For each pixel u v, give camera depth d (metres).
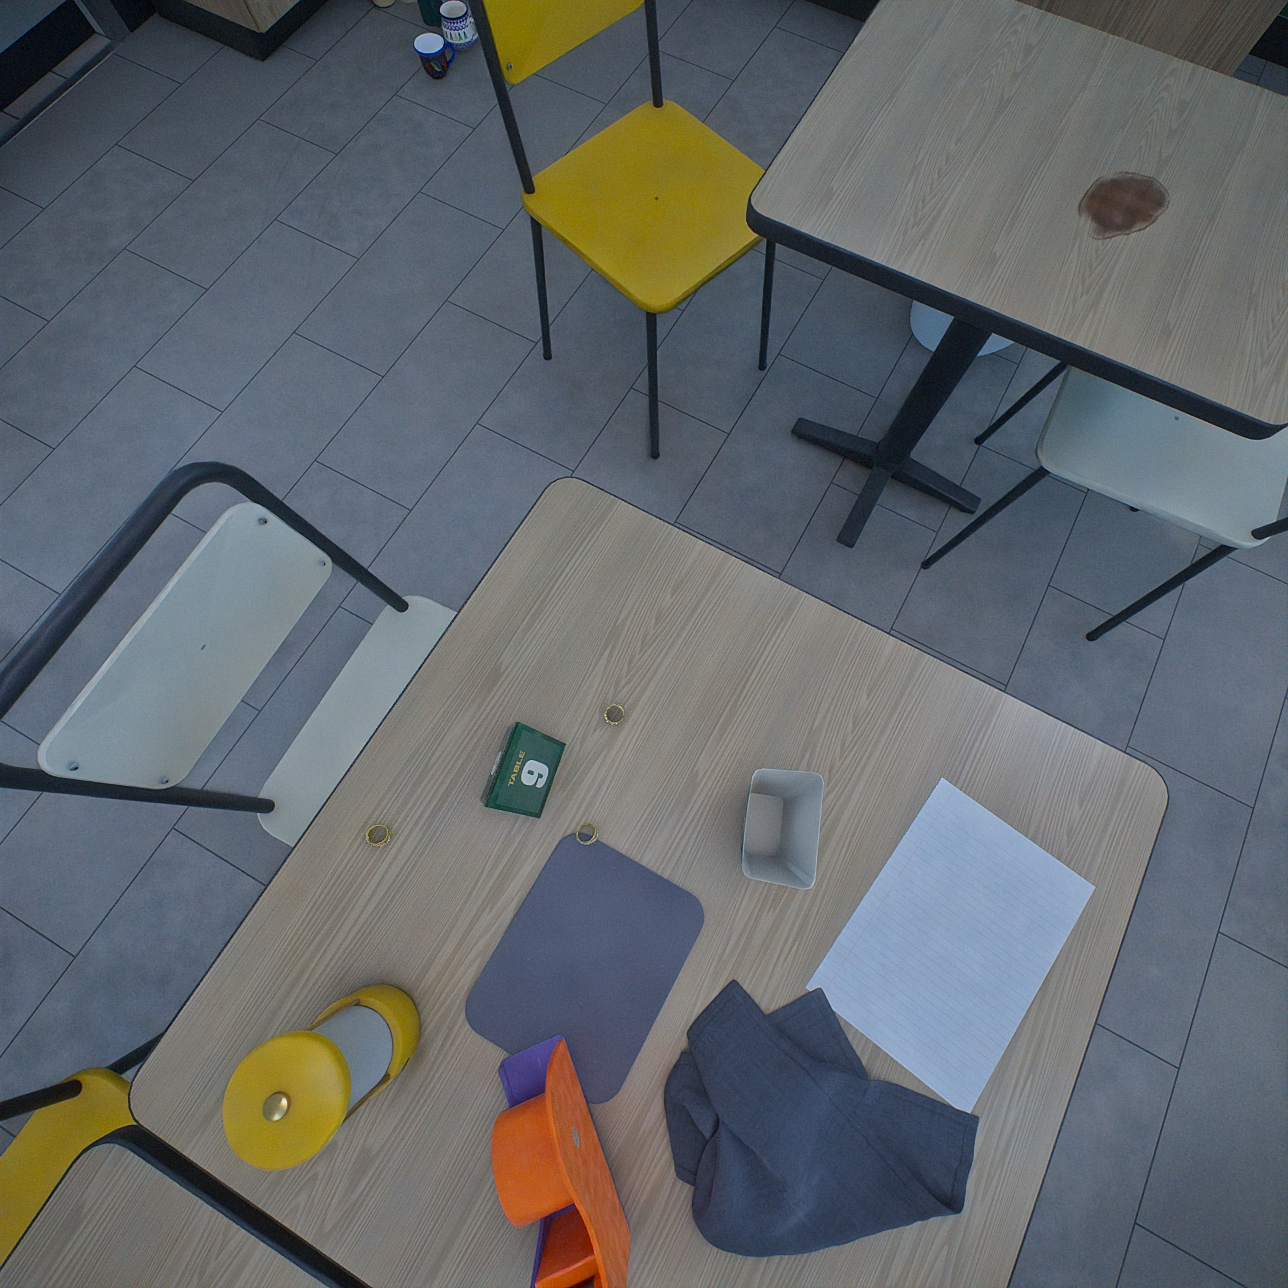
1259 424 0.741
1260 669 1.445
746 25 1.998
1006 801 0.614
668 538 0.684
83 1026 1.205
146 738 0.671
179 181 1.781
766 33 1.990
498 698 0.632
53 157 1.796
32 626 1.419
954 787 0.616
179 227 1.736
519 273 1.714
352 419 1.580
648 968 0.565
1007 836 0.605
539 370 1.630
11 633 1.413
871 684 0.644
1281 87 1.967
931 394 1.244
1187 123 0.870
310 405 1.589
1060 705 1.413
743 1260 0.510
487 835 0.596
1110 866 0.599
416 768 0.612
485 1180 0.522
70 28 1.881
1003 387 1.642
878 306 1.706
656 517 0.691
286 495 1.519
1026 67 0.894
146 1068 0.539
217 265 1.703
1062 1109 0.544
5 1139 1.154
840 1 1.994
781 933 0.578
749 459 1.570
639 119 1.248
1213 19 1.603
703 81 1.927
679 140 1.237
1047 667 1.437
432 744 0.619
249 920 0.572
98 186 1.770
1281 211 0.829
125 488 1.516
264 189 1.778
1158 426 1.084
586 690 0.636
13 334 1.630
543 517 0.688
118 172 1.785
